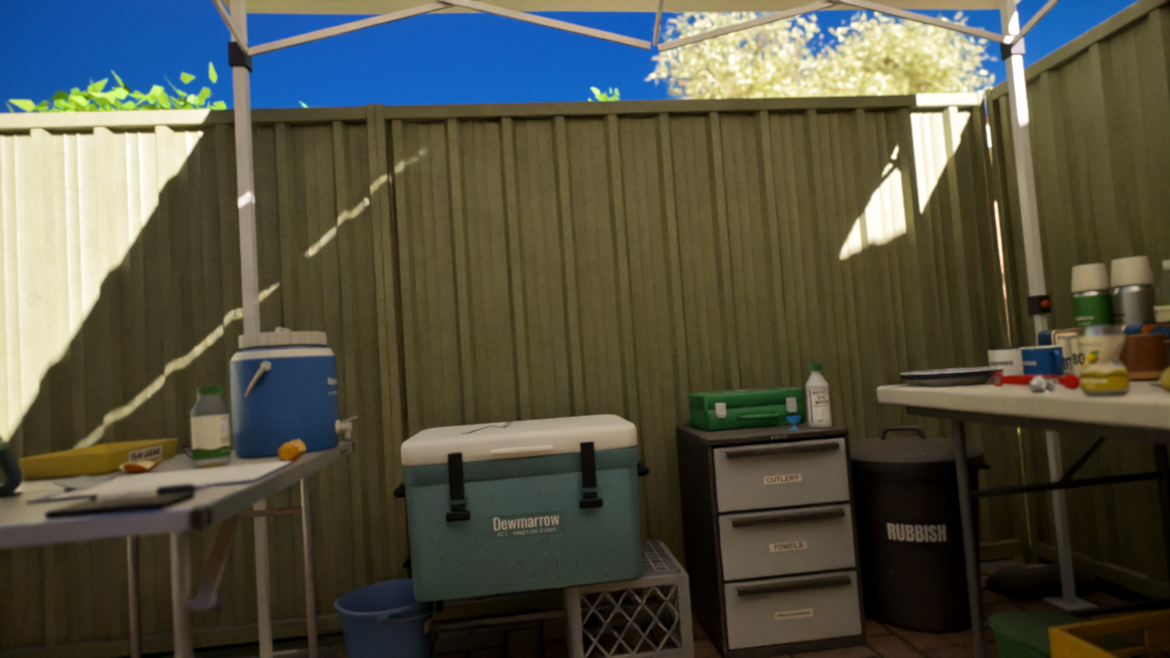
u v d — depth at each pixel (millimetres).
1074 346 1452
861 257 2374
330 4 1864
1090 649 1142
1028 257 2029
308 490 1538
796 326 2329
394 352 2132
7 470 1057
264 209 2146
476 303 2207
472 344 2185
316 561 2102
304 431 1399
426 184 2212
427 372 2175
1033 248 2012
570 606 1670
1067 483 1546
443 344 2185
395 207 2180
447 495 1613
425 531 1604
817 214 2338
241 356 1392
